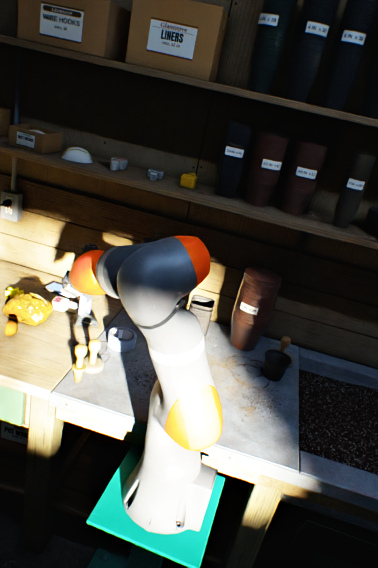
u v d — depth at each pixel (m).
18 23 1.574
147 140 1.862
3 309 1.750
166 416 1.116
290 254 1.890
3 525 1.903
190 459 1.240
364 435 1.650
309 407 1.755
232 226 1.921
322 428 1.609
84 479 1.906
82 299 1.767
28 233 2.126
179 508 1.263
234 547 1.561
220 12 1.447
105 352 1.690
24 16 1.560
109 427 1.477
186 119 1.797
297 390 1.723
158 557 1.386
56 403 1.442
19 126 1.816
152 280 0.894
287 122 1.721
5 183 2.053
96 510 1.275
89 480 1.906
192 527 1.278
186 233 1.955
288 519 1.935
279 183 1.812
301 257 1.885
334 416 1.717
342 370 1.954
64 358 1.606
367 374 1.940
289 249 1.892
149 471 1.231
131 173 1.771
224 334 1.999
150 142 1.862
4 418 1.539
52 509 1.803
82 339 1.736
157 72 1.521
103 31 1.513
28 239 2.138
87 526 1.976
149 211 1.977
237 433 1.438
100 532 1.964
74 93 1.854
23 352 1.588
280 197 1.832
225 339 1.961
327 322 1.969
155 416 1.185
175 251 0.925
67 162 1.715
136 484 1.283
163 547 1.216
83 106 1.866
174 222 1.948
